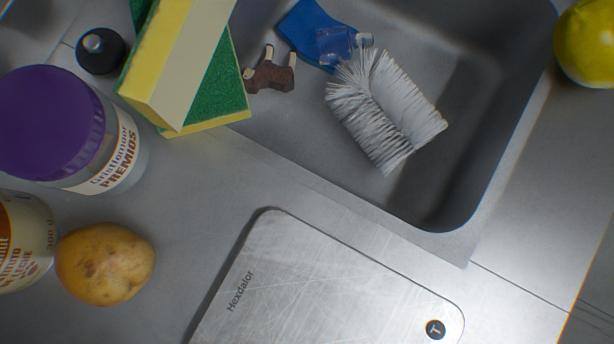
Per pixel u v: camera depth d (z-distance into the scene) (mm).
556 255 447
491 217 452
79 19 484
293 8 620
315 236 430
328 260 427
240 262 426
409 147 558
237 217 451
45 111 342
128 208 452
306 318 418
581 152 464
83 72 475
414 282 424
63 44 480
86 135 339
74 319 434
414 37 642
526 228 451
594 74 423
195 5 364
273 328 416
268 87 623
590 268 1330
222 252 445
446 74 634
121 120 389
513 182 458
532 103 471
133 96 345
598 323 1305
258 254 427
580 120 469
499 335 434
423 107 552
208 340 414
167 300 437
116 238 387
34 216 413
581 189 457
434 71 635
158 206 452
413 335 416
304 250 428
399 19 643
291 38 613
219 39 448
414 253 446
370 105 554
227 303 420
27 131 339
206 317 418
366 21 646
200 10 377
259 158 460
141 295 438
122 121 391
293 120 622
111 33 472
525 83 510
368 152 586
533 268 444
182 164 459
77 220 449
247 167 459
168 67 357
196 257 444
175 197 454
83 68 466
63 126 340
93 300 380
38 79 346
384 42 641
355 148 616
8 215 377
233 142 462
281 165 458
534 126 468
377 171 611
